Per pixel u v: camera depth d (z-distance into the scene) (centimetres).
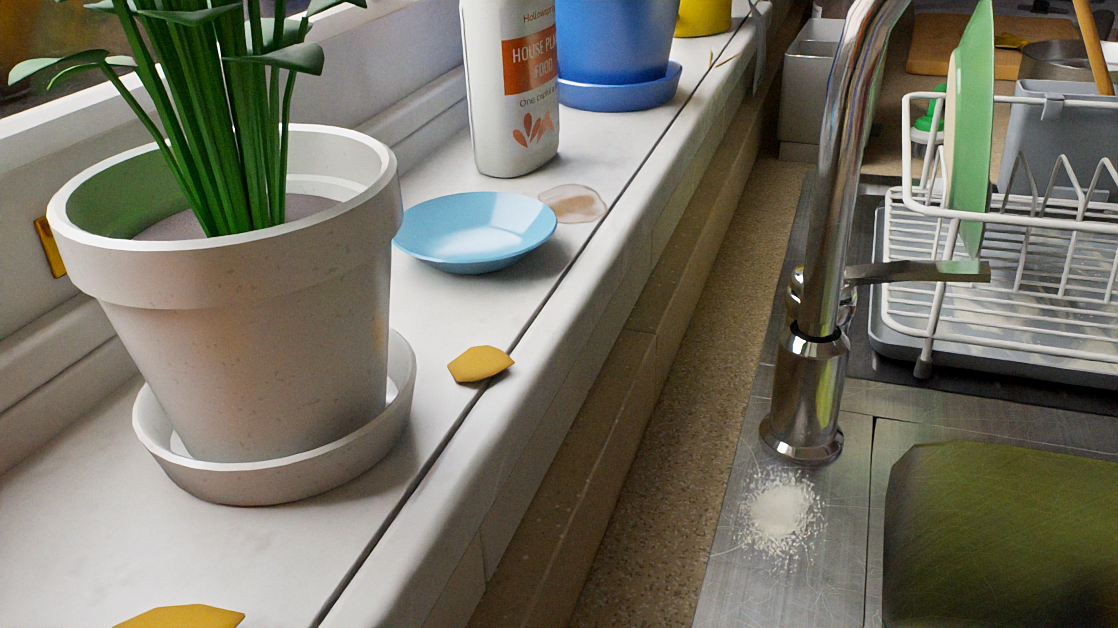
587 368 48.9
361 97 54.3
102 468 31.9
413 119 57.8
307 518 29.3
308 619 25.6
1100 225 52.6
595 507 45.9
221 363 26.6
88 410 35.2
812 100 94.7
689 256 65.5
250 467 28.2
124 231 30.3
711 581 45.2
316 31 49.5
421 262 45.9
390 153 29.8
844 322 54.9
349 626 25.3
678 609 44.1
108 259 24.3
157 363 27.2
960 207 62.3
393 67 57.5
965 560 58.7
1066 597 57.6
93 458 32.4
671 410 58.7
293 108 47.9
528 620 36.7
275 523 29.1
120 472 31.7
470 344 38.6
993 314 61.4
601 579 46.0
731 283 74.1
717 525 48.8
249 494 29.2
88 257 24.6
